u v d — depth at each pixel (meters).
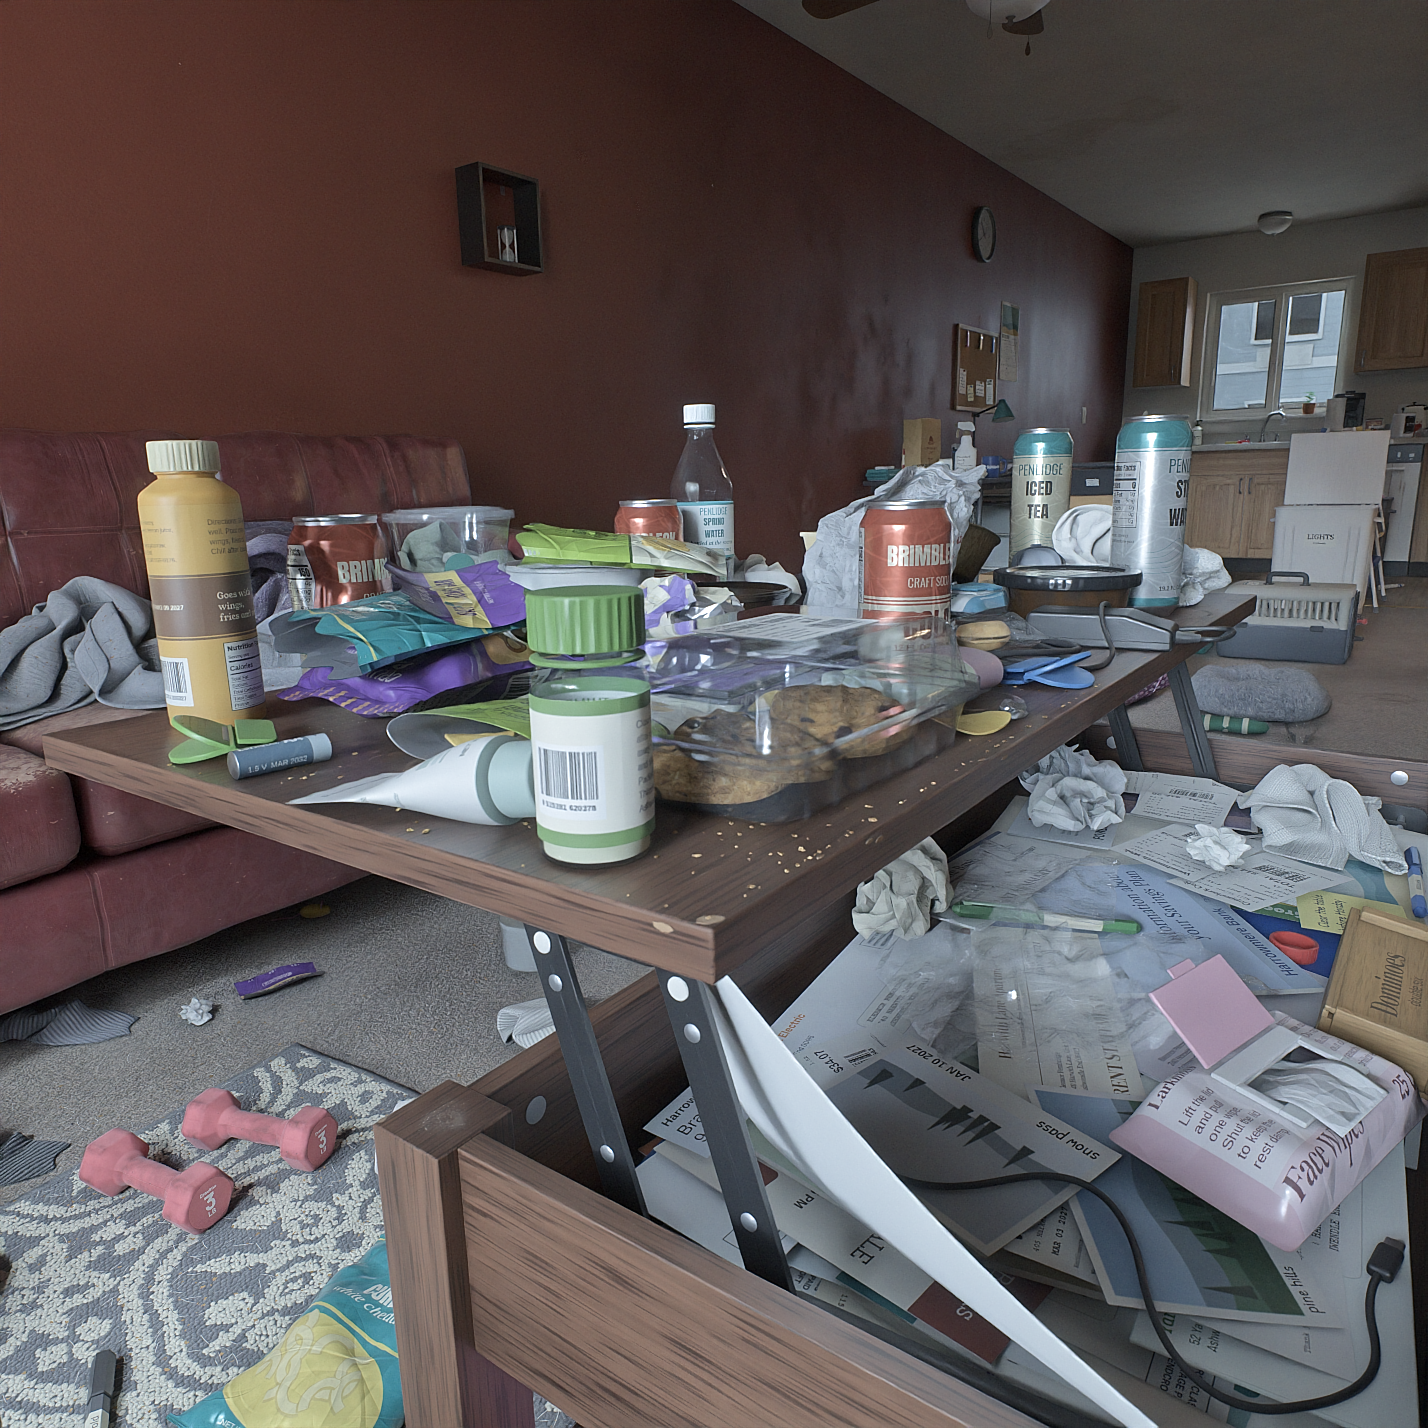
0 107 1.954
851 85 4.396
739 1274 0.397
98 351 2.142
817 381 4.456
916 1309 0.474
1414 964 0.692
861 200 4.577
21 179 1.995
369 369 2.665
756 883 0.362
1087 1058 0.627
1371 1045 0.617
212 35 2.252
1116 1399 0.283
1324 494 5.305
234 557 0.607
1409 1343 0.439
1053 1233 0.492
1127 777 1.123
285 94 2.399
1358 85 4.669
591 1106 0.482
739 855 0.389
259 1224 1.078
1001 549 6.471
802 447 4.420
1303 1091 0.528
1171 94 4.722
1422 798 1.055
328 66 2.477
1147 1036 0.654
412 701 0.576
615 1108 0.476
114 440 1.901
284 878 1.596
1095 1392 0.305
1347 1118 0.515
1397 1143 0.544
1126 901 0.837
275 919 1.851
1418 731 2.956
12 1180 1.162
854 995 0.726
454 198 2.817
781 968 0.750
